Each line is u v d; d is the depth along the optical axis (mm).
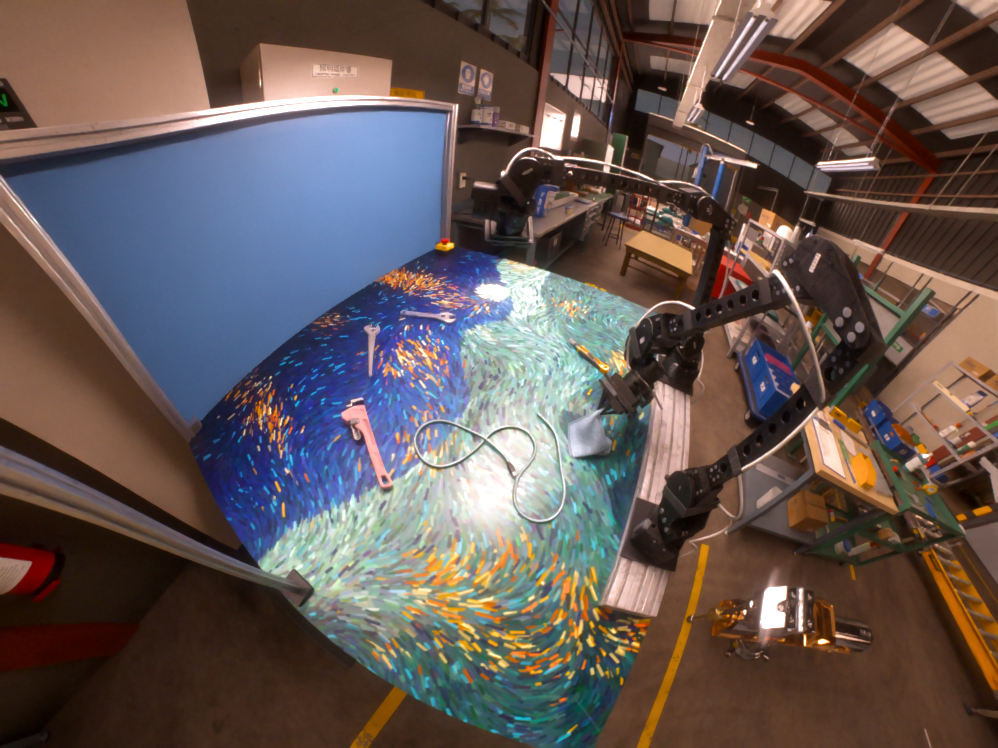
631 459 667
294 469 543
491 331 968
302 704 428
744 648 616
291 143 487
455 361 851
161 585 475
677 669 663
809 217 5151
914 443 945
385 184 938
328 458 583
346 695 526
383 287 1128
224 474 473
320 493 520
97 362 217
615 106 5078
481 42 1054
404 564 452
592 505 578
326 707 455
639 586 415
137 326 289
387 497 546
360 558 442
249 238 545
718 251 546
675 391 800
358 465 586
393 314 993
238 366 673
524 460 647
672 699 548
